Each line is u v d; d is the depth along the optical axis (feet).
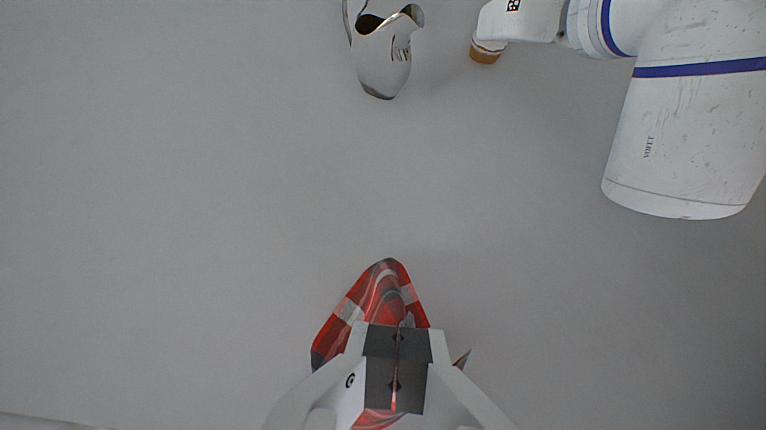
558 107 1.430
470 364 0.784
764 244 1.095
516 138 1.281
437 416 0.212
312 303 0.830
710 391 0.802
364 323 0.272
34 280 0.794
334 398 0.195
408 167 1.134
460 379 0.205
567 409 0.748
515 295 0.898
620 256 1.008
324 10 1.724
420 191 1.077
